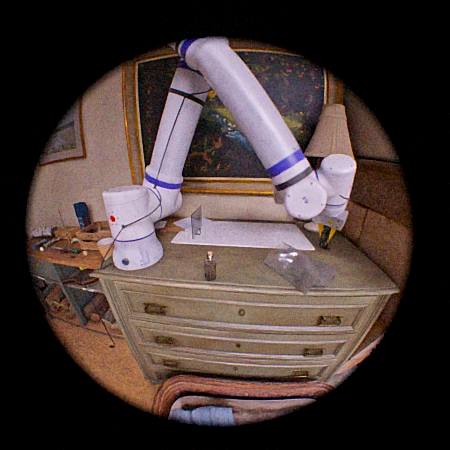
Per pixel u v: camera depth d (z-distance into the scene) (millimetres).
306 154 798
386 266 600
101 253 952
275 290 527
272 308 580
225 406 638
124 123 1010
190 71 467
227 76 343
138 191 552
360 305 531
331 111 682
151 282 563
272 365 727
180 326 678
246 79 341
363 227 760
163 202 686
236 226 994
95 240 1093
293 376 738
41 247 1040
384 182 610
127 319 710
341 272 593
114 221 553
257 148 400
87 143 1080
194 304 611
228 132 966
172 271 608
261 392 683
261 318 606
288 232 917
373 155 644
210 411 583
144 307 626
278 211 1145
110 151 1092
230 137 976
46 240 1141
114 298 660
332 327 593
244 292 569
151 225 637
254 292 532
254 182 1051
